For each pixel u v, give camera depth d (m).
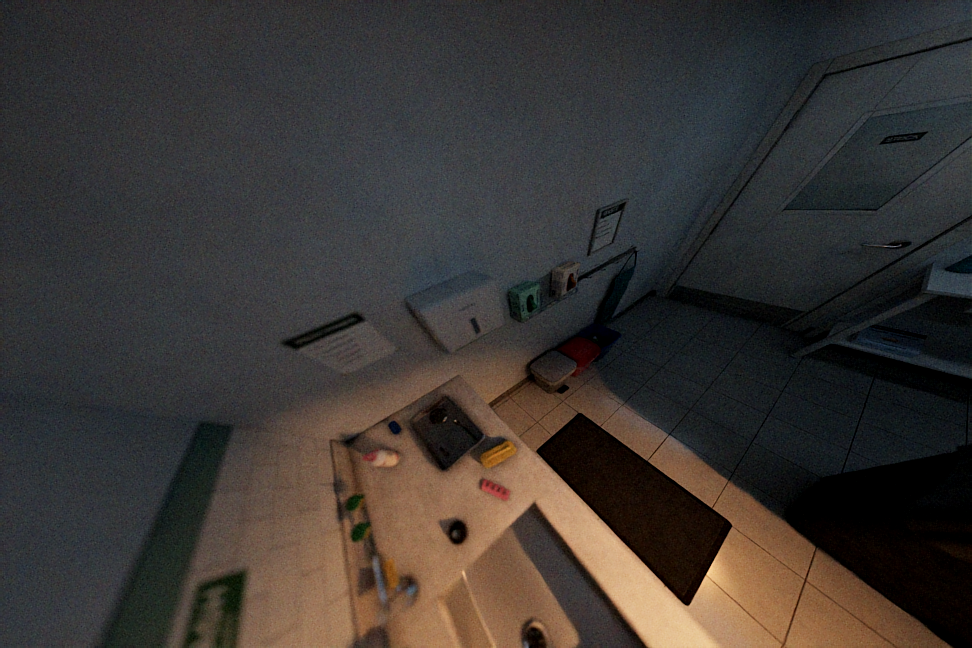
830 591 0.844
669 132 0.885
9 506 0.279
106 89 0.247
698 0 0.598
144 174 0.292
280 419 0.662
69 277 0.307
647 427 1.424
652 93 0.708
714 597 0.877
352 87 0.347
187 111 0.282
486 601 0.638
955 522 0.539
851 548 0.802
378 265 0.544
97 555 0.302
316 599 0.457
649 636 0.448
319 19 0.295
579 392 1.711
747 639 0.795
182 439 0.478
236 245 0.381
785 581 0.878
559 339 1.706
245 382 0.535
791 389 1.460
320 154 0.372
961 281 1.047
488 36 0.401
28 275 0.289
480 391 1.436
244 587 0.386
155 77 0.258
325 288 0.507
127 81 0.250
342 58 0.325
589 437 1.431
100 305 0.337
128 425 0.425
